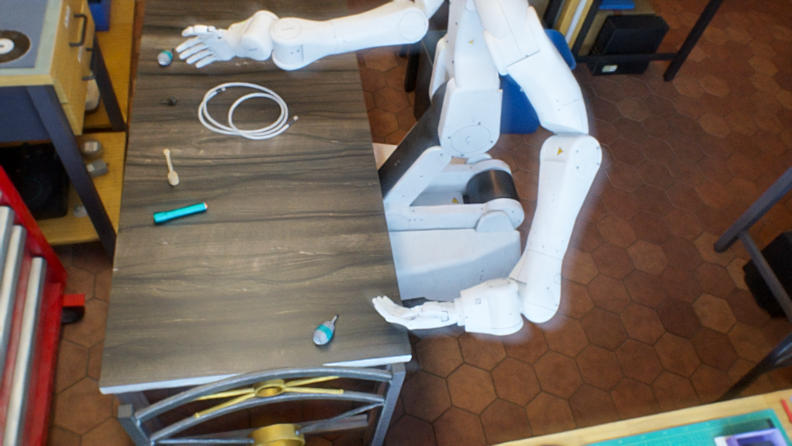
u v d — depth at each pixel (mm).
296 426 1073
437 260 1799
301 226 1393
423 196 1984
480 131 1536
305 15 1846
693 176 2709
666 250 2437
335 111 1625
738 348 2213
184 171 1438
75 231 1919
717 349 2198
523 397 1986
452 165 1940
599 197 2554
